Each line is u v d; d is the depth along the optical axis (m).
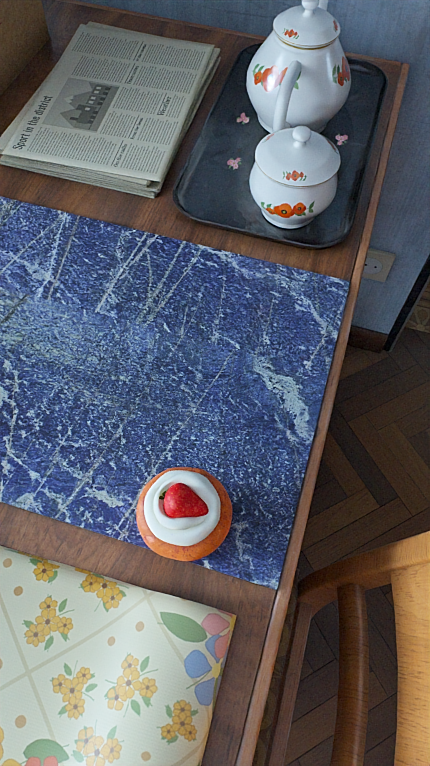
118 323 0.589
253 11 0.859
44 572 0.466
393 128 0.753
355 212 0.654
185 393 0.550
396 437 1.352
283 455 0.520
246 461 0.516
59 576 0.464
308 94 0.666
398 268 1.215
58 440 0.524
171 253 0.636
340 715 0.565
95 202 0.678
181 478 0.439
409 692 0.459
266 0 0.840
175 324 0.589
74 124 0.715
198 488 0.433
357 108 0.768
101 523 0.487
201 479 0.439
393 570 0.515
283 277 0.622
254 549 0.478
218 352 0.573
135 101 0.739
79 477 0.506
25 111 0.728
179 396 0.548
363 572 0.560
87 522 0.487
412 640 0.471
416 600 0.476
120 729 0.398
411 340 1.489
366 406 1.391
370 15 0.816
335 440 1.346
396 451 1.334
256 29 0.880
